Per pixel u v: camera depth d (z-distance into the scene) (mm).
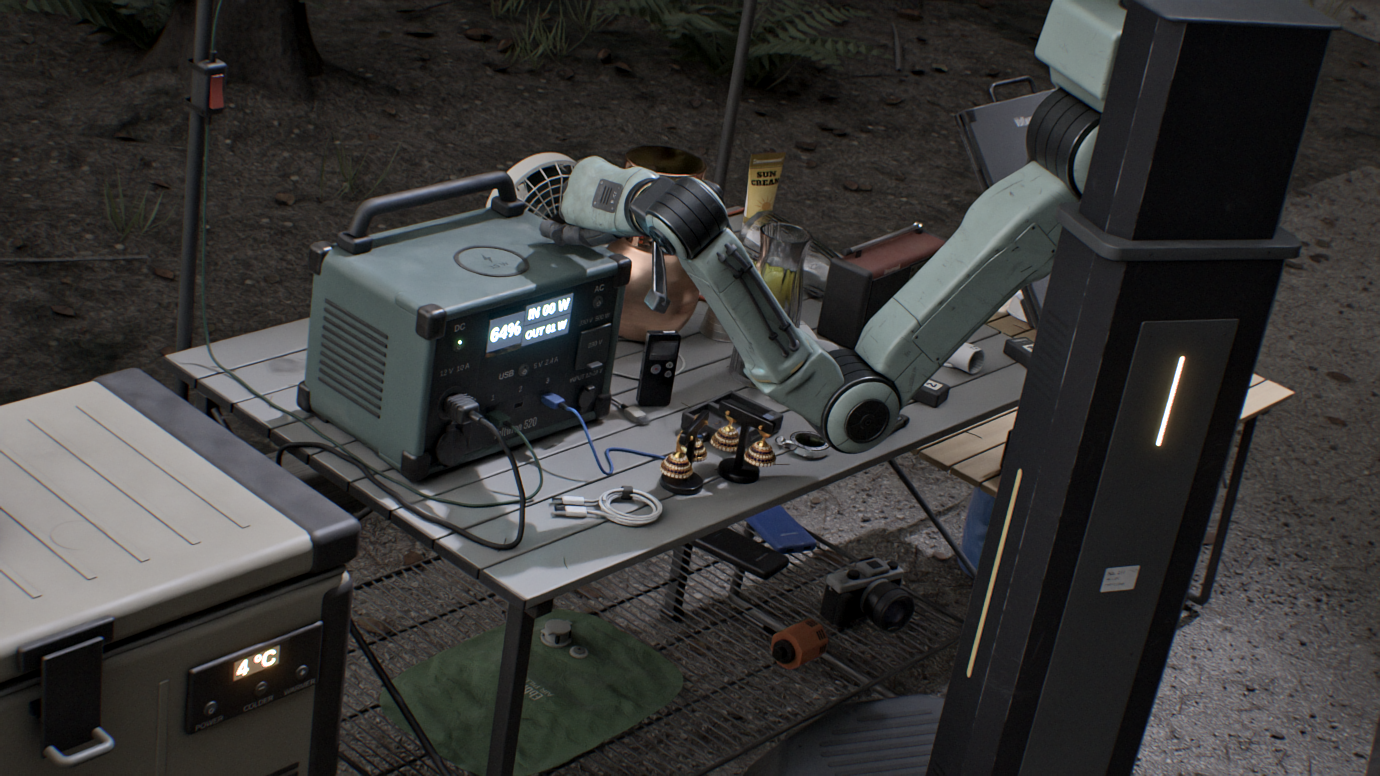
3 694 1941
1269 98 2263
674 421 2675
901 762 2899
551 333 2501
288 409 2547
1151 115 2225
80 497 2152
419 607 3535
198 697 2115
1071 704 2559
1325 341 5181
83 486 2172
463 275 2438
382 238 2496
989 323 3771
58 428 2268
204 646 2104
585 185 2462
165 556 2081
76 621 1967
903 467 4247
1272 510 4321
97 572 2037
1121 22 2321
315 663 2226
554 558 2342
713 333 2904
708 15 6184
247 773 2229
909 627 3713
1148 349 2340
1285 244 2350
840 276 2916
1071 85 2470
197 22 2466
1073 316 2325
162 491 2188
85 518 2119
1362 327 5302
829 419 2490
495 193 2766
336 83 5378
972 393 2882
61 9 5186
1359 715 3674
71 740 1993
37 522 2098
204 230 2565
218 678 2126
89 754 1976
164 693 2086
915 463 4259
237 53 5195
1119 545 2464
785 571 3821
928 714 3012
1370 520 4357
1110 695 2578
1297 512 4338
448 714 2762
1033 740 2564
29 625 1942
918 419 2786
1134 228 2277
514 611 2324
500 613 3558
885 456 2690
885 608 3077
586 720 2795
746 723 3386
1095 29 2313
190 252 2592
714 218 2310
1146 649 2567
